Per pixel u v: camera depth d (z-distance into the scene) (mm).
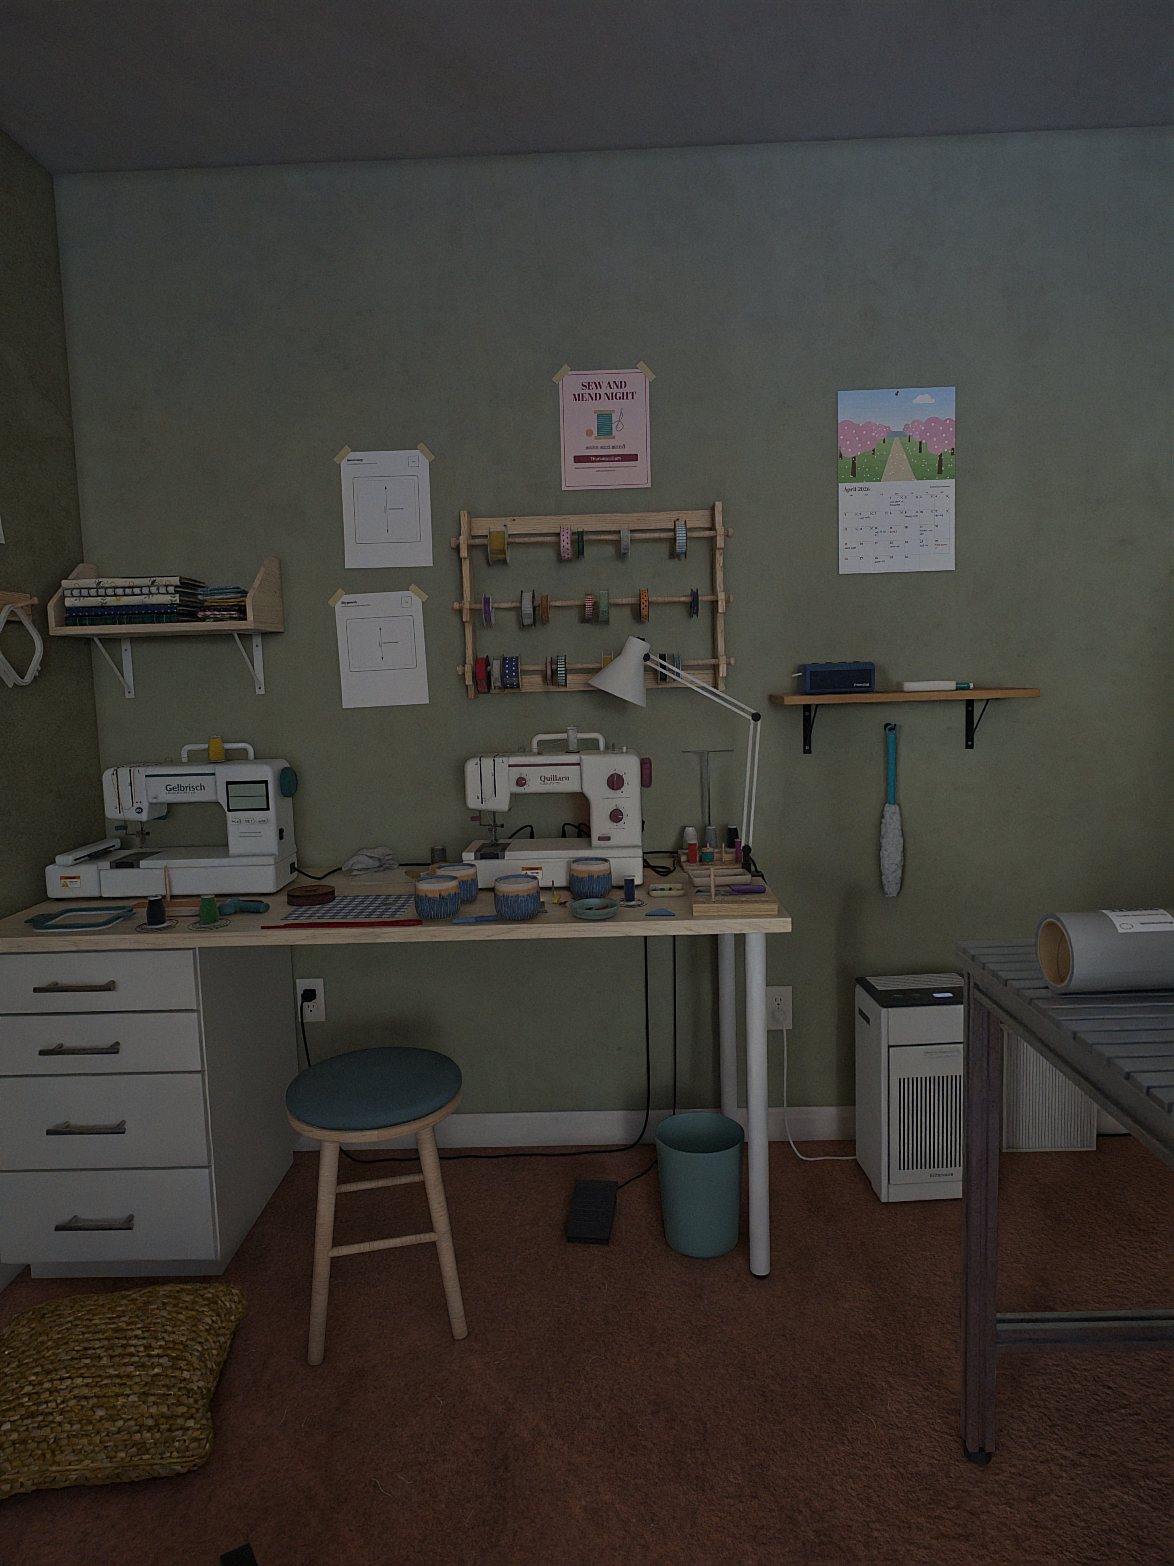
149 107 2069
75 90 2002
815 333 2330
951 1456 1506
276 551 2407
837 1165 2386
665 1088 2524
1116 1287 1894
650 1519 1411
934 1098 2178
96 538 2413
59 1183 1942
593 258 2323
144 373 2371
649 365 2345
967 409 2340
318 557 2406
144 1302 1718
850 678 2283
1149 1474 1461
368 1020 2522
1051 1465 1483
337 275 2339
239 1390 1693
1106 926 1185
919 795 2435
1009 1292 1889
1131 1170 2320
